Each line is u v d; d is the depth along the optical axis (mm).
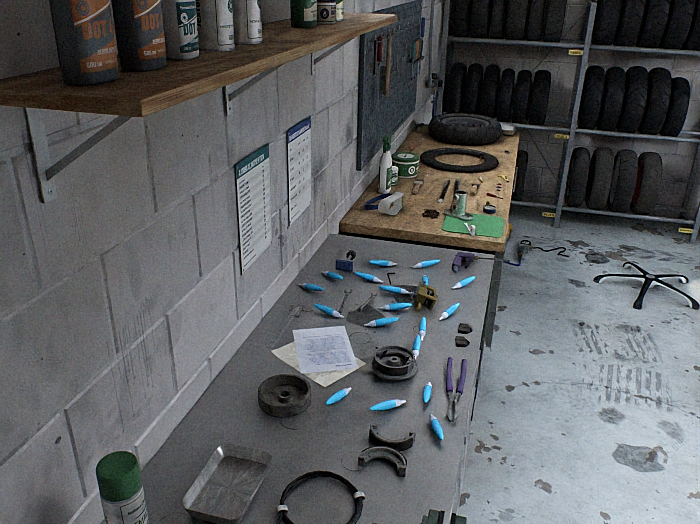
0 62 793
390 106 3066
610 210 4820
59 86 753
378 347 1682
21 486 936
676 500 2370
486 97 4584
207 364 1508
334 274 2034
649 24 4098
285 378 1519
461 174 3103
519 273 4102
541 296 3823
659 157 4583
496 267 2609
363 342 1717
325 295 1953
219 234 1476
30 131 851
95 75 758
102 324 1080
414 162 2999
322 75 2058
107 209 1051
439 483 1256
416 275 2091
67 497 1047
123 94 715
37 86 751
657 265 4258
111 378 1128
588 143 4980
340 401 1485
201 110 1313
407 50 3295
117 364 1140
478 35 4482
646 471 2504
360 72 2482
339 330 1767
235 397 1489
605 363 3189
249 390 1515
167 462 1292
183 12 934
